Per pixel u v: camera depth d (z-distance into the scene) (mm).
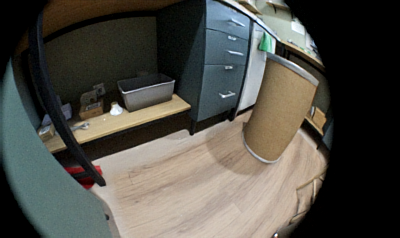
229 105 830
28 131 120
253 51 628
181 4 457
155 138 878
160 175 656
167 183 617
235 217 421
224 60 572
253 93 931
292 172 516
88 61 768
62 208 139
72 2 189
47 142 498
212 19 400
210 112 762
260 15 1000
